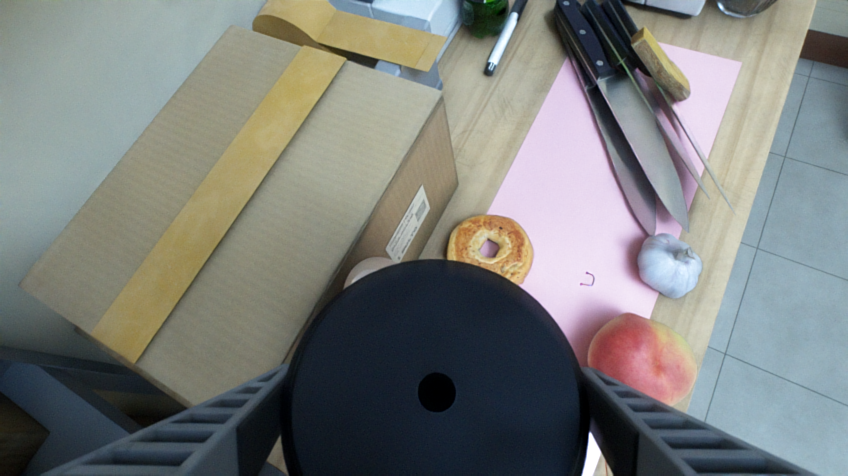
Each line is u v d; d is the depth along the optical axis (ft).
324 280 1.072
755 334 3.939
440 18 1.800
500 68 1.895
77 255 1.202
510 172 1.699
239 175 1.208
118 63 1.498
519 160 1.713
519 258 1.470
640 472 0.313
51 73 1.342
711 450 0.286
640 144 1.572
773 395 3.745
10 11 1.206
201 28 1.713
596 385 0.401
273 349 1.025
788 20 1.780
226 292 1.095
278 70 1.356
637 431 0.317
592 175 1.646
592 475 1.290
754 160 1.581
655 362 1.167
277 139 1.236
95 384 1.891
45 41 1.299
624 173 1.596
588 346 1.424
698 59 1.769
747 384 3.802
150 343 1.071
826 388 3.709
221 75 1.381
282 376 0.417
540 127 1.755
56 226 1.522
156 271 1.132
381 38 1.566
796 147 4.533
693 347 1.381
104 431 1.412
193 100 1.357
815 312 3.937
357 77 1.298
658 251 1.363
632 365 1.162
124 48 1.496
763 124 1.627
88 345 1.805
